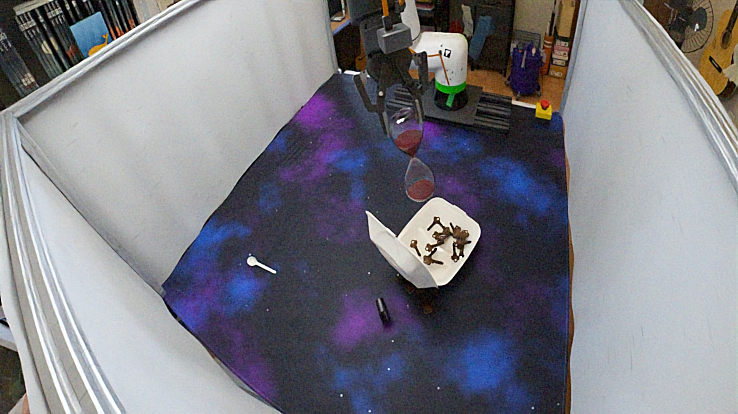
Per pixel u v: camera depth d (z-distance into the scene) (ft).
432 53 3.485
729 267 0.627
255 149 3.255
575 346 1.818
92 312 0.468
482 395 1.685
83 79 1.151
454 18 11.446
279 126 3.702
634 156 1.539
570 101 3.732
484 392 1.701
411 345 1.944
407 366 1.825
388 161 3.374
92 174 1.254
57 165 0.994
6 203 0.327
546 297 2.227
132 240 1.593
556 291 2.260
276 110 3.597
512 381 1.750
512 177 3.234
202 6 2.193
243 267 2.226
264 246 2.427
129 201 1.586
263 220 2.642
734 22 4.101
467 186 3.135
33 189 0.609
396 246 1.782
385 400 1.632
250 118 3.110
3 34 1.020
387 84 1.531
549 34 9.638
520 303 2.200
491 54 9.934
